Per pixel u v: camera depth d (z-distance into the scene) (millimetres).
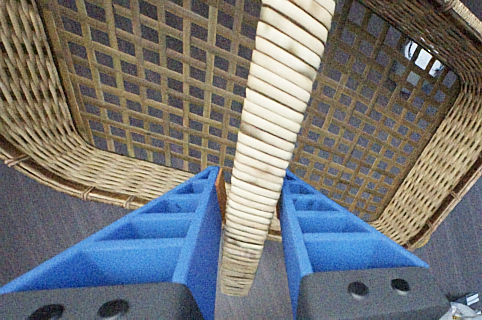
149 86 151
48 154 142
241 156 58
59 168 145
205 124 176
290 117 54
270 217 74
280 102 52
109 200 150
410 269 53
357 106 458
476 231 546
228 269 92
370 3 131
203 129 179
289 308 477
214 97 405
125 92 151
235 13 130
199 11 382
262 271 459
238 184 64
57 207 374
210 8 127
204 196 65
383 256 64
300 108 53
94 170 161
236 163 60
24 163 126
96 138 374
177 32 133
